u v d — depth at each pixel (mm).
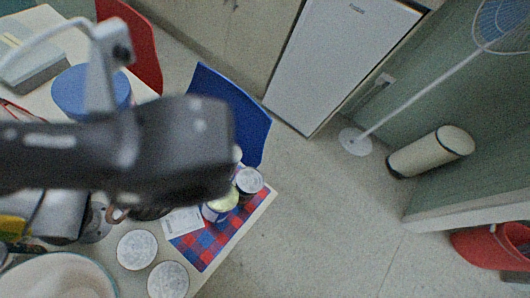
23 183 147
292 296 1094
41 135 136
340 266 1187
